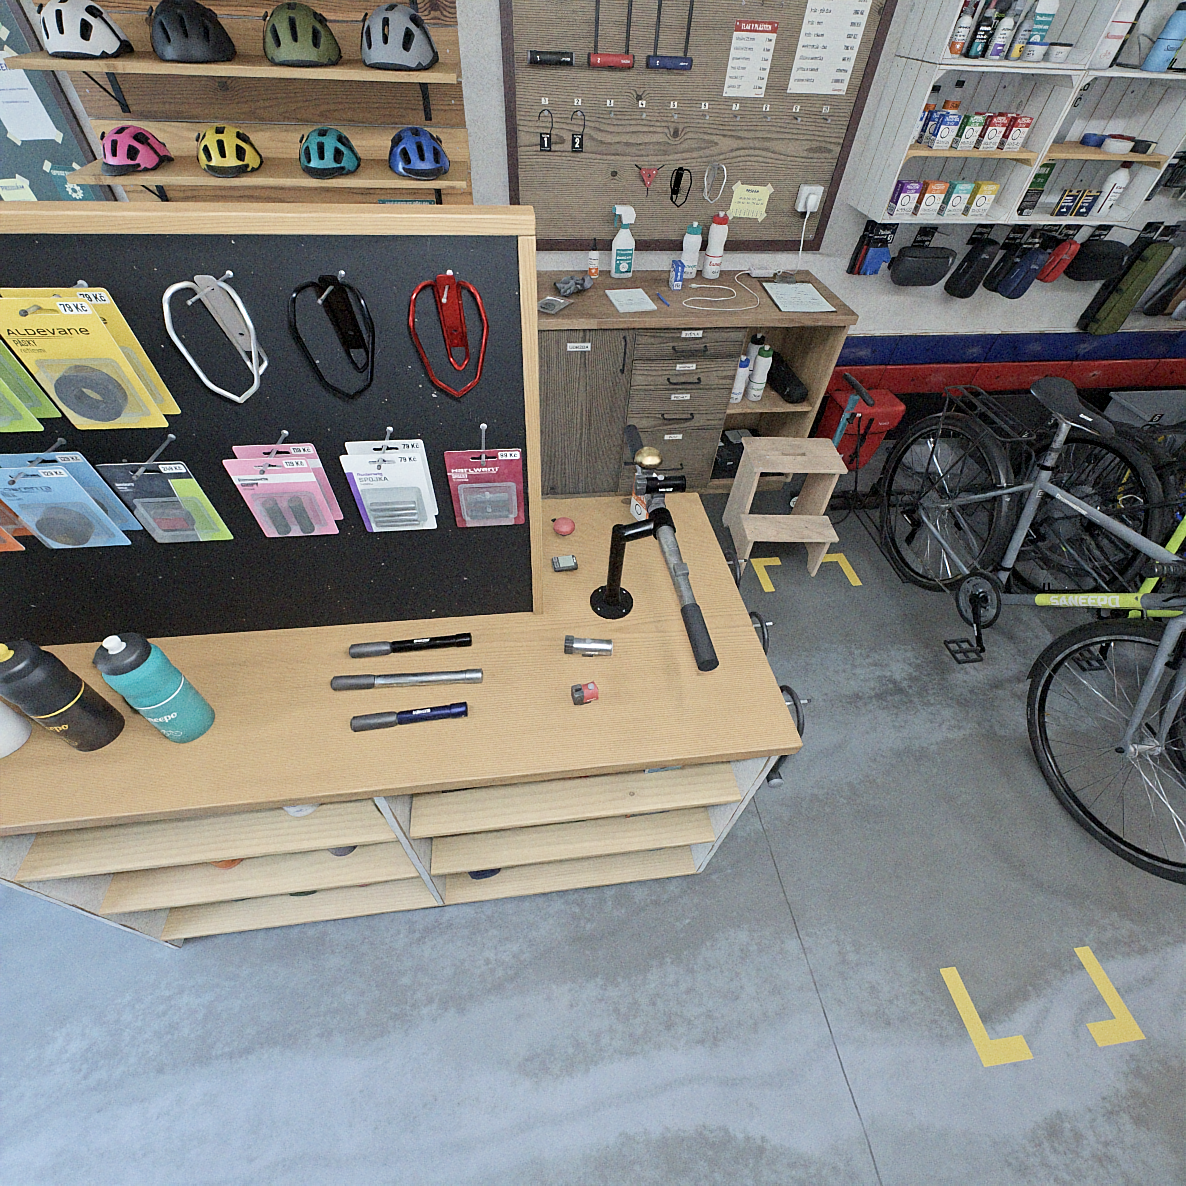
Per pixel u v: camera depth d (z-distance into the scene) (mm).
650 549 1247
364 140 1951
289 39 1558
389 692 977
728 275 2383
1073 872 1657
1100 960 1507
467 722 943
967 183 2096
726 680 1020
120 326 600
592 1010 1393
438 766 889
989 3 1797
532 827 1337
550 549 1235
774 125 2059
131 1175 1176
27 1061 1290
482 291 661
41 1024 1335
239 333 663
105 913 1188
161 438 747
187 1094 1263
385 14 1575
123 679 766
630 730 945
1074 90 1883
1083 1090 1325
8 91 1761
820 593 2385
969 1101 1305
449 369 726
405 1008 1382
